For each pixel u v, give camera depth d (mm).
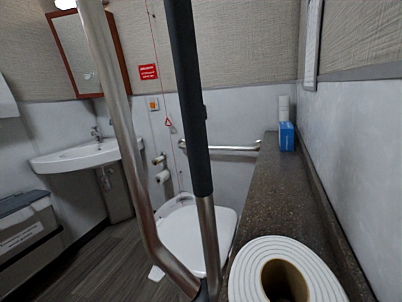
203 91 1099
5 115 944
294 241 202
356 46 231
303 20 709
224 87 1048
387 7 173
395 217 156
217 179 1257
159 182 1282
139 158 315
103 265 1210
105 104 1272
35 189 1079
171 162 1345
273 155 681
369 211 195
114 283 1092
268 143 823
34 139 1114
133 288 1050
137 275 1116
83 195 1366
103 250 1321
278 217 364
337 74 286
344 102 261
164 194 1467
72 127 1293
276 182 493
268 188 468
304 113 656
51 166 1024
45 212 1038
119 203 1555
